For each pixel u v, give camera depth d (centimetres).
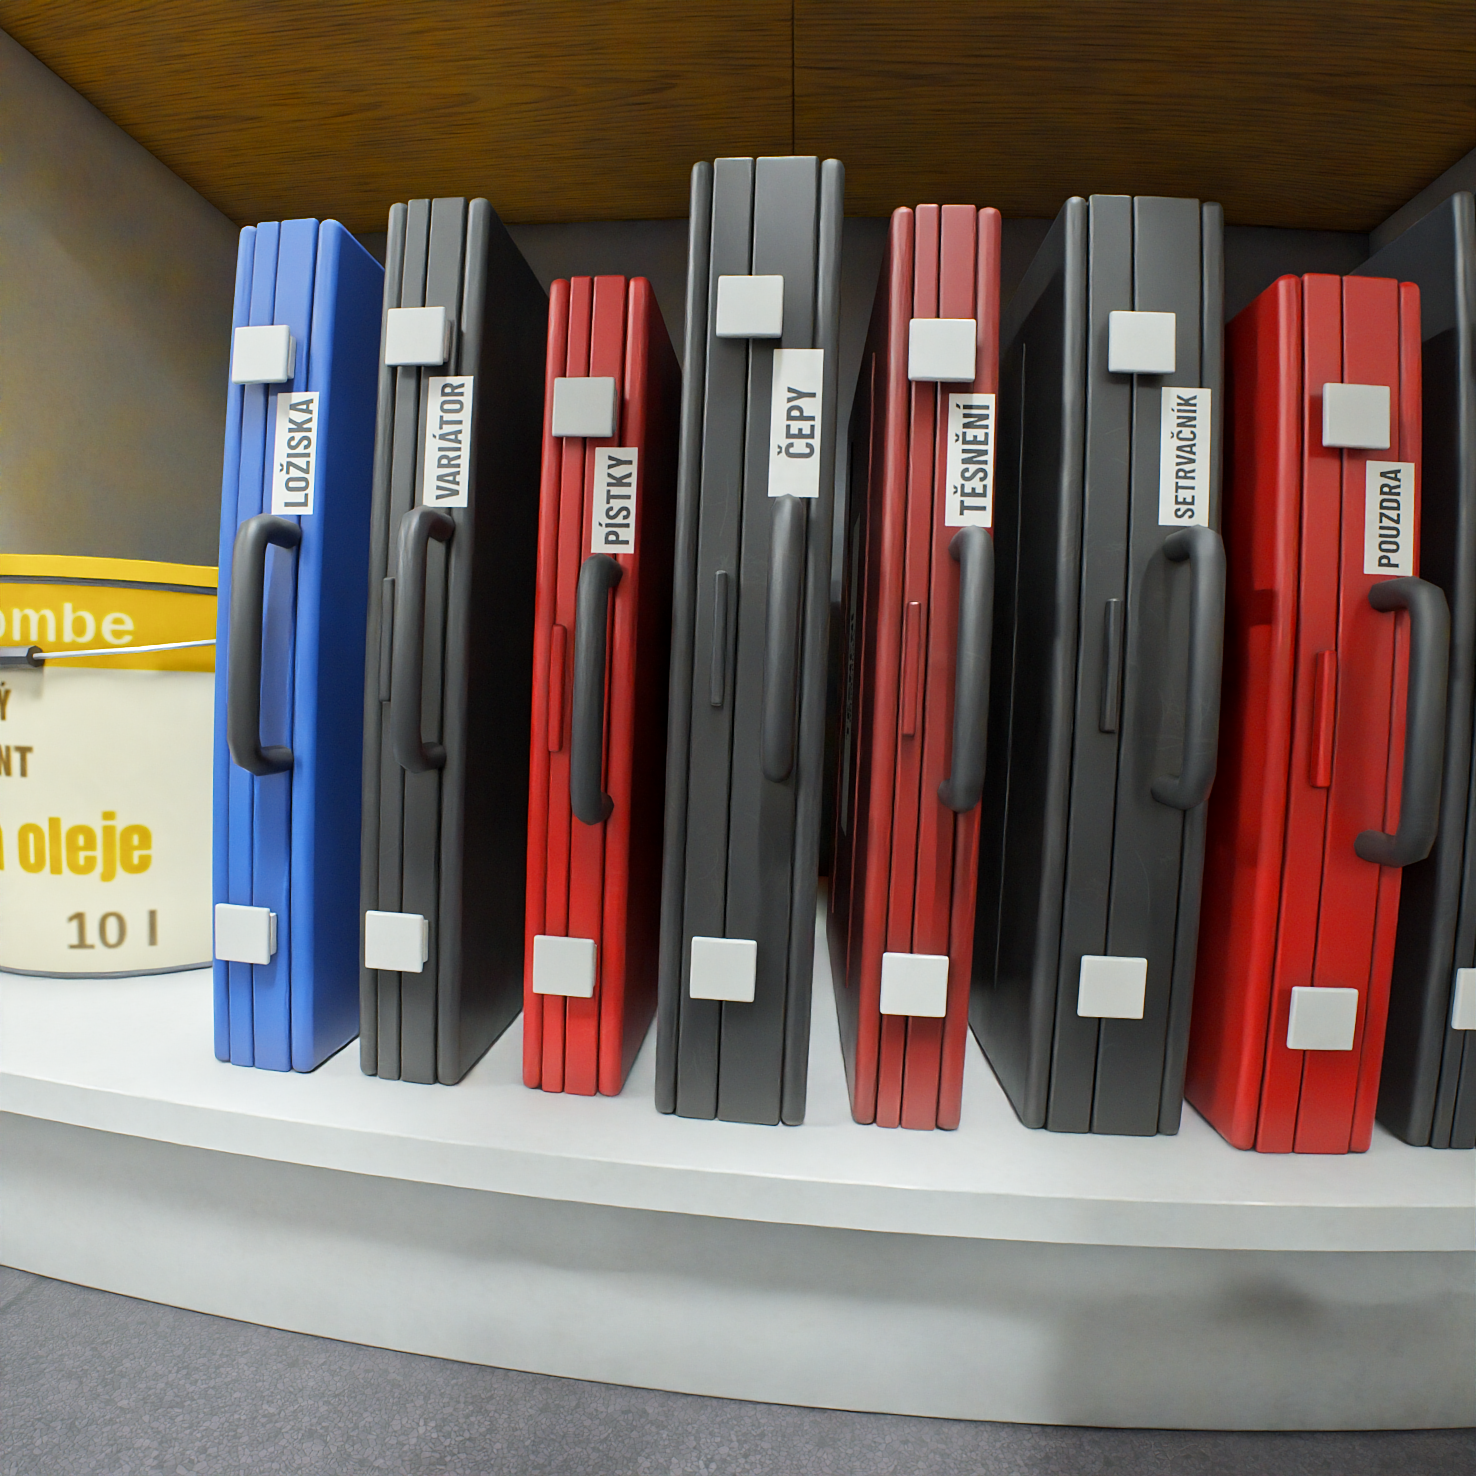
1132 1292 35.8
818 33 64.4
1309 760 35.0
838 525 92.2
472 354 39.2
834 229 36.7
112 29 63.0
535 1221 38.6
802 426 37.0
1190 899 36.8
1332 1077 35.2
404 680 36.1
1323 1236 31.5
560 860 39.8
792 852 37.6
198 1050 42.1
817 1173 34.1
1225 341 39.7
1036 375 41.4
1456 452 34.9
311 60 68.1
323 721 40.8
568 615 39.5
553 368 39.3
